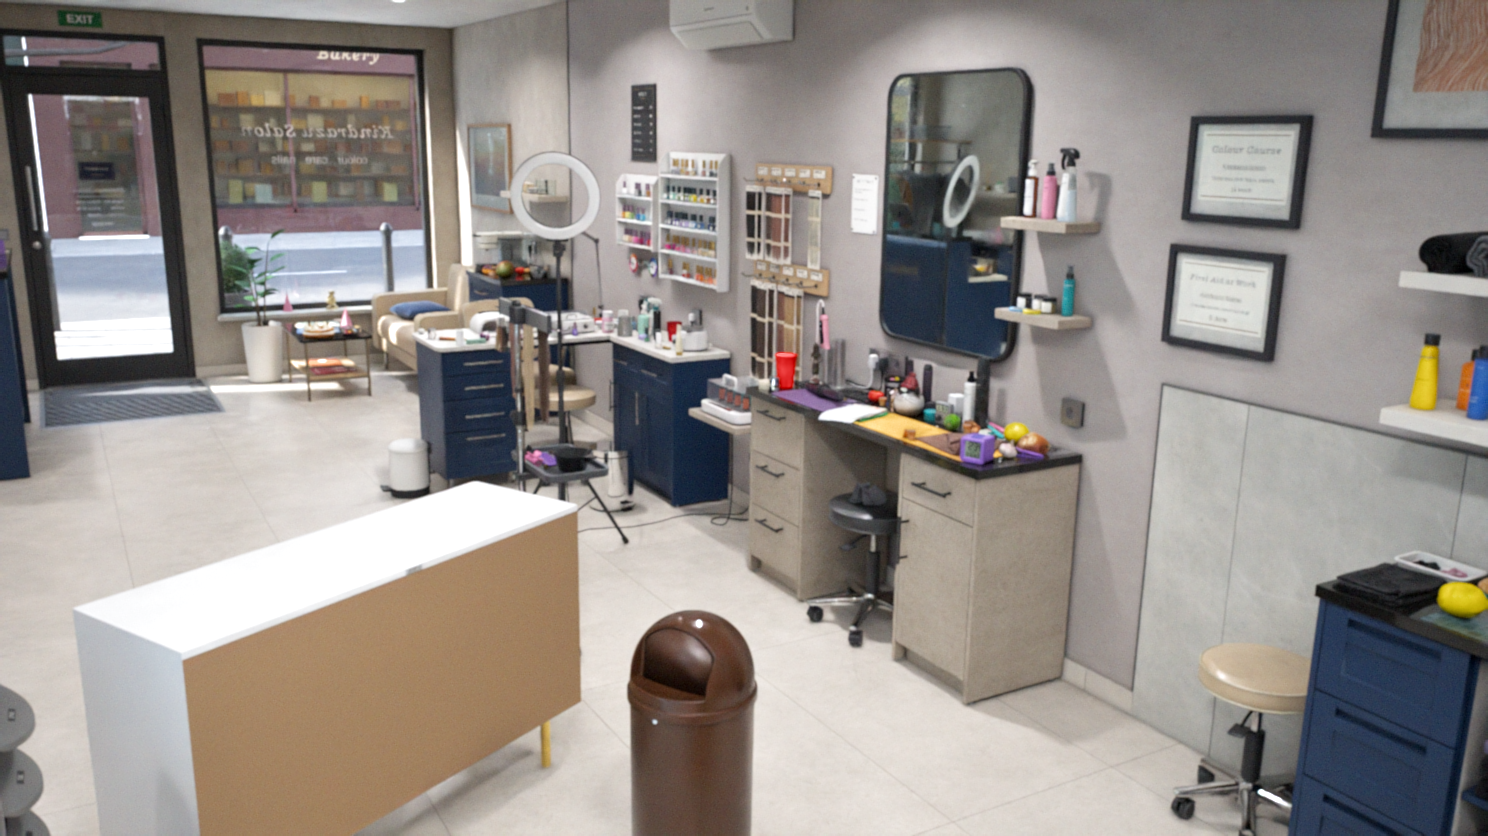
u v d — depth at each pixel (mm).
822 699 3890
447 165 9393
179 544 5256
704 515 5765
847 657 4208
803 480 4578
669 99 6151
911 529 4006
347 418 7613
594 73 6933
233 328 8851
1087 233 3770
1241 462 3349
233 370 8901
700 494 5929
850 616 4571
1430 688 2557
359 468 6485
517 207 4789
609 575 4960
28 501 5829
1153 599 3679
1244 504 3355
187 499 5897
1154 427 3618
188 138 8440
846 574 4784
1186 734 3622
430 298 9225
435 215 9427
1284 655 3153
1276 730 3341
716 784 2670
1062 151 3719
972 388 4215
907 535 4029
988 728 3714
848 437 4644
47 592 4691
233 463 6547
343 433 7233
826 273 5040
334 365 8419
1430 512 2895
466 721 3081
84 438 7028
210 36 8377
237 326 8862
